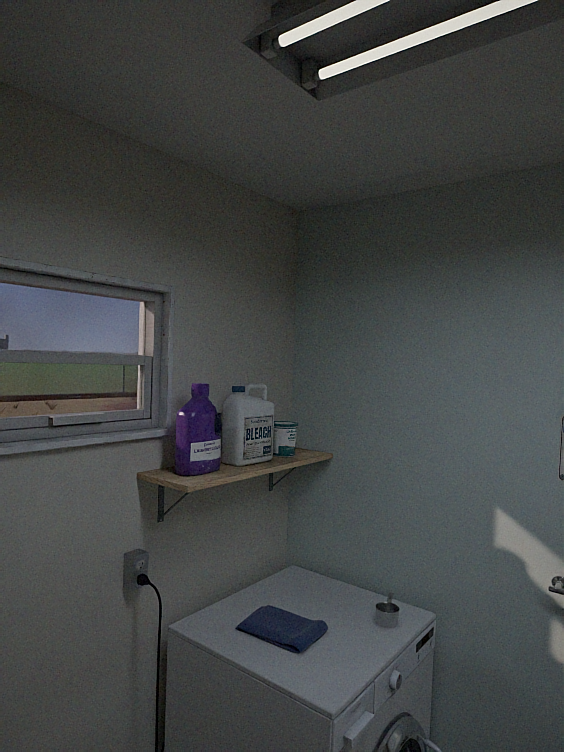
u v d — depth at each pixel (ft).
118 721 5.279
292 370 7.344
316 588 6.452
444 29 2.855
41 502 4.514
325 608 5.936
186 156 5.449
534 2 2.694
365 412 6.644
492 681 5.690
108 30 3.380
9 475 4.285
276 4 3.049
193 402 5.296
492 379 5.672
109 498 5.059
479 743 5.780
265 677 4.613
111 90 4.145
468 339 5.830
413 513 6.248
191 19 3.239
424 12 2.926
